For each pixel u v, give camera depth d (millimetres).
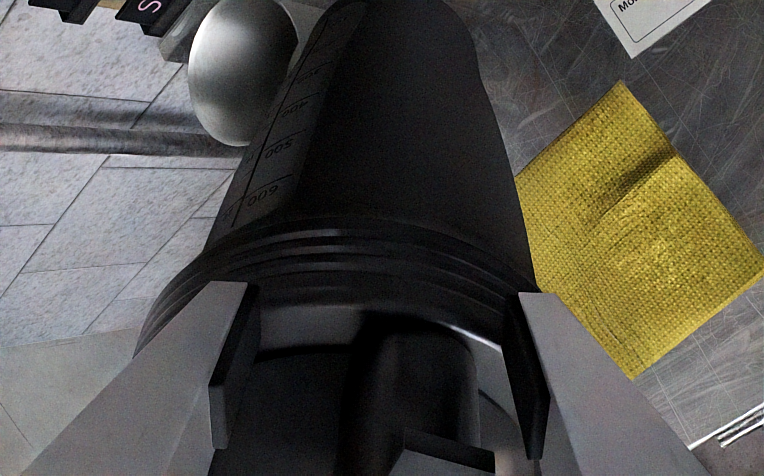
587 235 572
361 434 120
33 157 755
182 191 979
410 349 131
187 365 106
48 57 647
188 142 802
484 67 613
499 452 145
